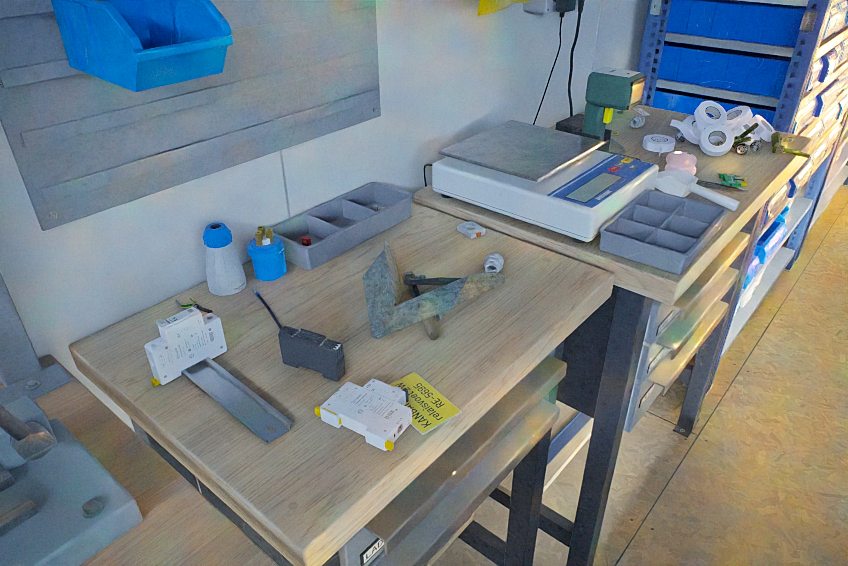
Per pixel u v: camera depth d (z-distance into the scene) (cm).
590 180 103.0
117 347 76.3
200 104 78.1
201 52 60.1
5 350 68.0
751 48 155.8
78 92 67.7
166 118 76.3
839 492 167.0
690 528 157.8
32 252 70.3
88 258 75.5
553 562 150.1
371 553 70.1
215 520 55.1
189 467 64.1
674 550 152.6
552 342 80.3
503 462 85.1
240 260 93.5
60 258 72.9
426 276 89.9
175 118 77.2
